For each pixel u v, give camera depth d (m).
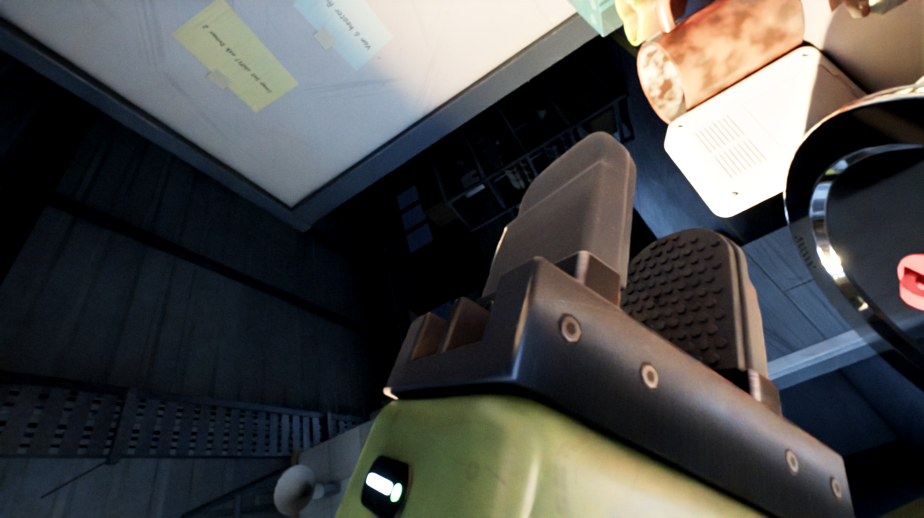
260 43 0.590
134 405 2.024
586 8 0.493
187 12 0.537
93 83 0.563
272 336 4.078
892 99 0.149
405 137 0.782
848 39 0.260
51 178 2.481
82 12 0.507
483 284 5.660
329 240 5.778
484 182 2.998
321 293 5.207
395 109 0.740
